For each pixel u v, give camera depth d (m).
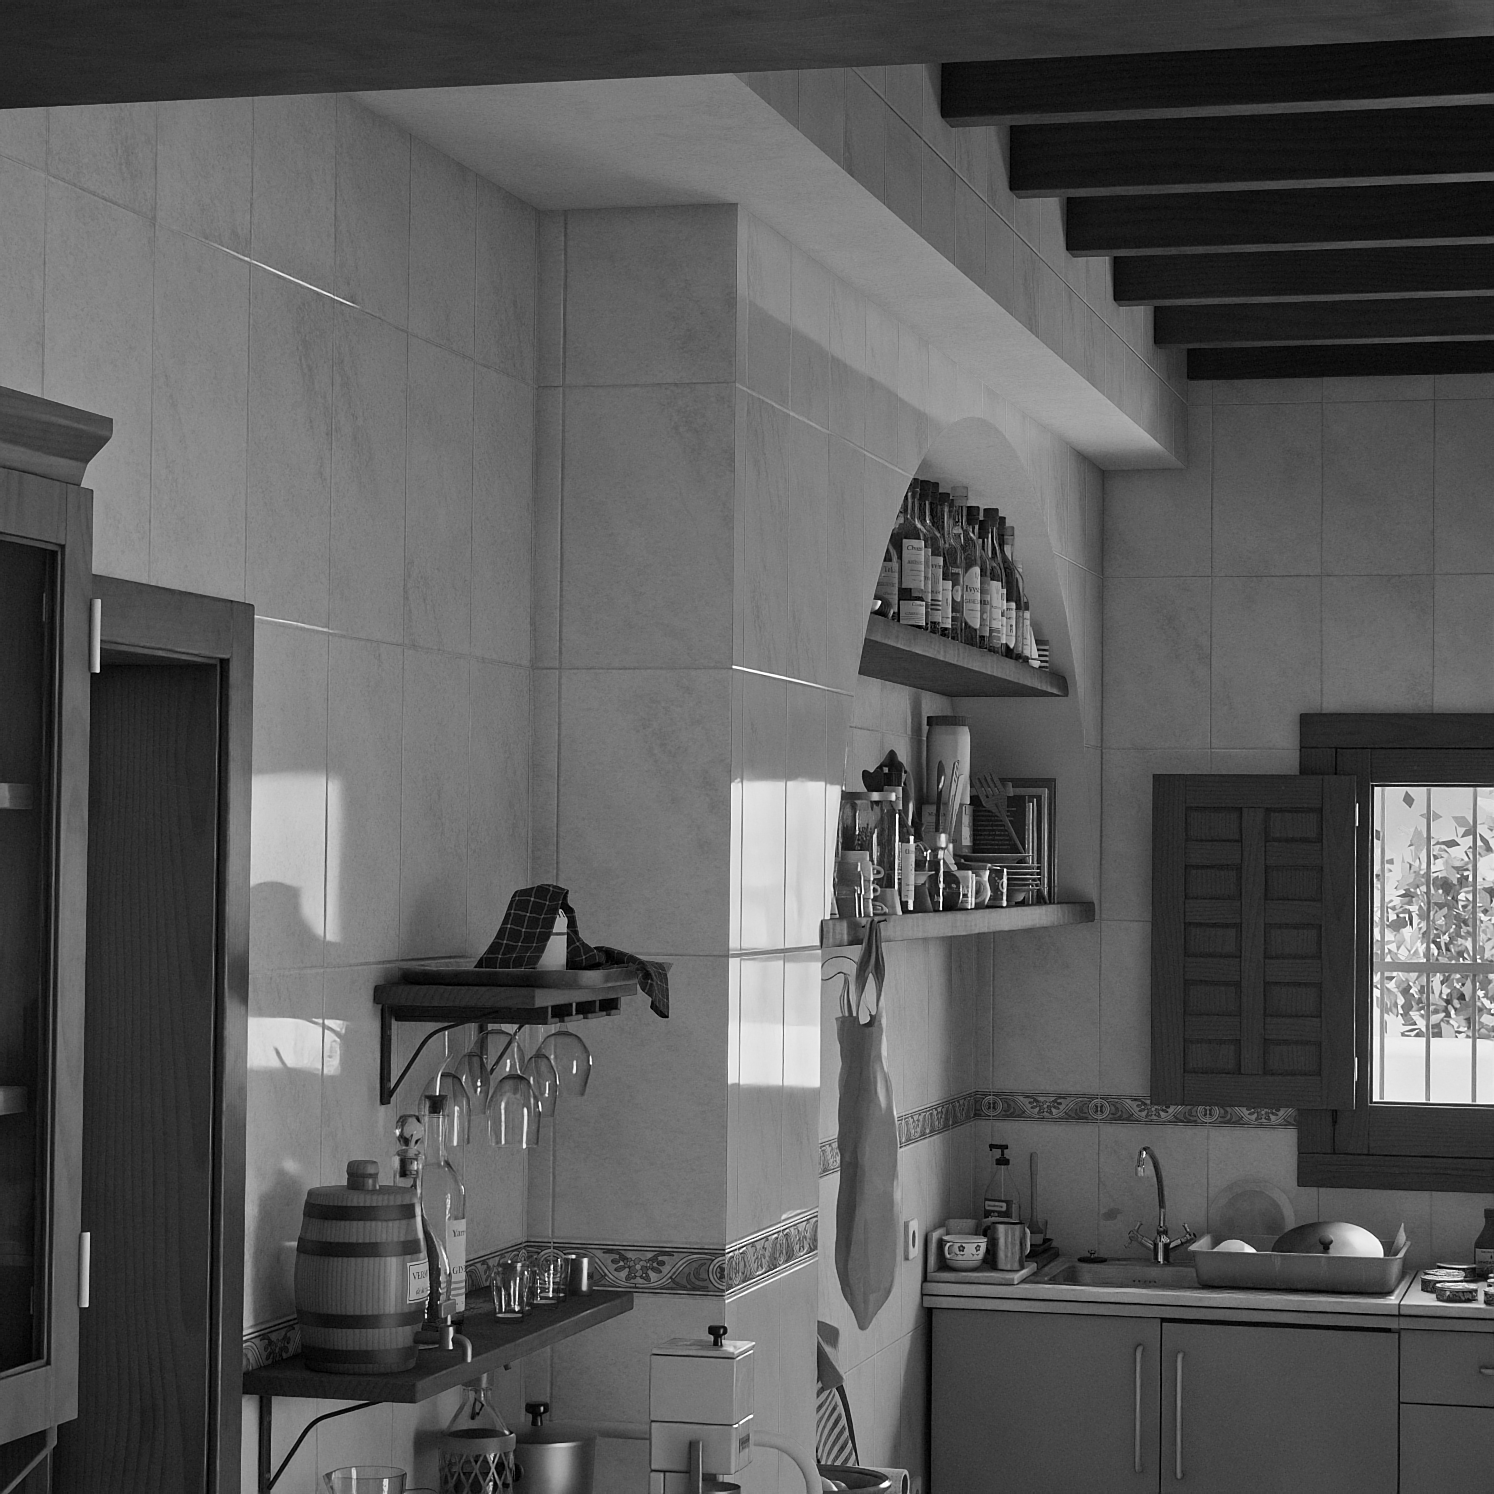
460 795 4.559
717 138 4.379
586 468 4.851
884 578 5.966
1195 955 7.862
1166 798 7.879
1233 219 6.240
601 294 4.855
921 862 6.218
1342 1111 7.828
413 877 4.385
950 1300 7.448
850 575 5.493
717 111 4.221
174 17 0.851
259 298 3.896
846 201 4.790
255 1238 3.889
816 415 5.266
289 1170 3.987
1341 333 7.340
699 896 4.786
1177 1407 7.290
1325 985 7.797
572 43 0.874
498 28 0.859
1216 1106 7.835
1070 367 6.375
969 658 6.575
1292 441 7.936
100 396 3.496
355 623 4.187
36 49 0.887
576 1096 4.821
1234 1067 7.832
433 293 4.454
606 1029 4.814
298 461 4.009
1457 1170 7.753
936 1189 7.619
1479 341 7.807
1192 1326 7.325
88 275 3.469
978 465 7.029
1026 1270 7.559
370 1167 3.895
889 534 5.775
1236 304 7.400
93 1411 3.789
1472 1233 7.768
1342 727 7.860
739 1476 4.830
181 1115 3.775
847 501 5.471
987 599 6.824
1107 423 7.184
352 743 4.178
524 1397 4.823
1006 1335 7.426
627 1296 4.570
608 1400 4.793
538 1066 4.837
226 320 3.805
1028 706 7.744
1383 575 7.872
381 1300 3.837
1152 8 0.831
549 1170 4.827
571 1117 4.822
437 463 4.470
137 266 3.581
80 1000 2.789
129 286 3.562
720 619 4.793
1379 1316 7.215
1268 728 7.926
